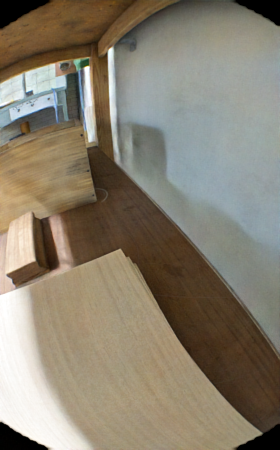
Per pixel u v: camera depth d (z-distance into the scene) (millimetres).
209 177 283
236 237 265
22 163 181
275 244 183
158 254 214
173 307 158
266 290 210
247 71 95
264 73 75
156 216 271
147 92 329
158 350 84
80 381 60
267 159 155
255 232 219
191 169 323
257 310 235
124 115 517
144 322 100
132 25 111
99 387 59
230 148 209
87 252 214
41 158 194
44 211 260
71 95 1503
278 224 170
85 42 221
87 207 291
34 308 99
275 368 68
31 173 201
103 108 497
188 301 163
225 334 127
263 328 215
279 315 175
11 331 76
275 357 81
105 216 271
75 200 279
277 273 184
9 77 188
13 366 50
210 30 69
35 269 167
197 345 122
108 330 95
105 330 95
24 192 214
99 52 279
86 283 123
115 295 117
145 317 103
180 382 63
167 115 311
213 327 136
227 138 205
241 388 67
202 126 240
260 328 221
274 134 125
